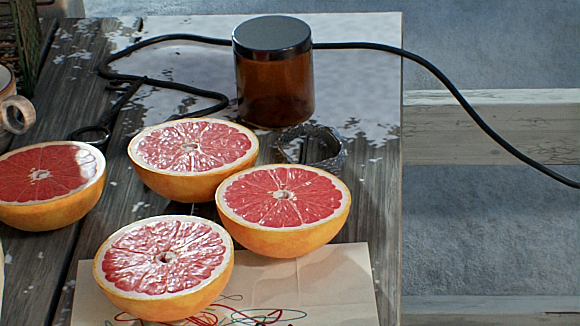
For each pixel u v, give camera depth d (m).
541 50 2.089
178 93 1.520
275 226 1.224
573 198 2.063
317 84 1.521
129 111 1.495
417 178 2.095
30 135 1.467
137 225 1.240
